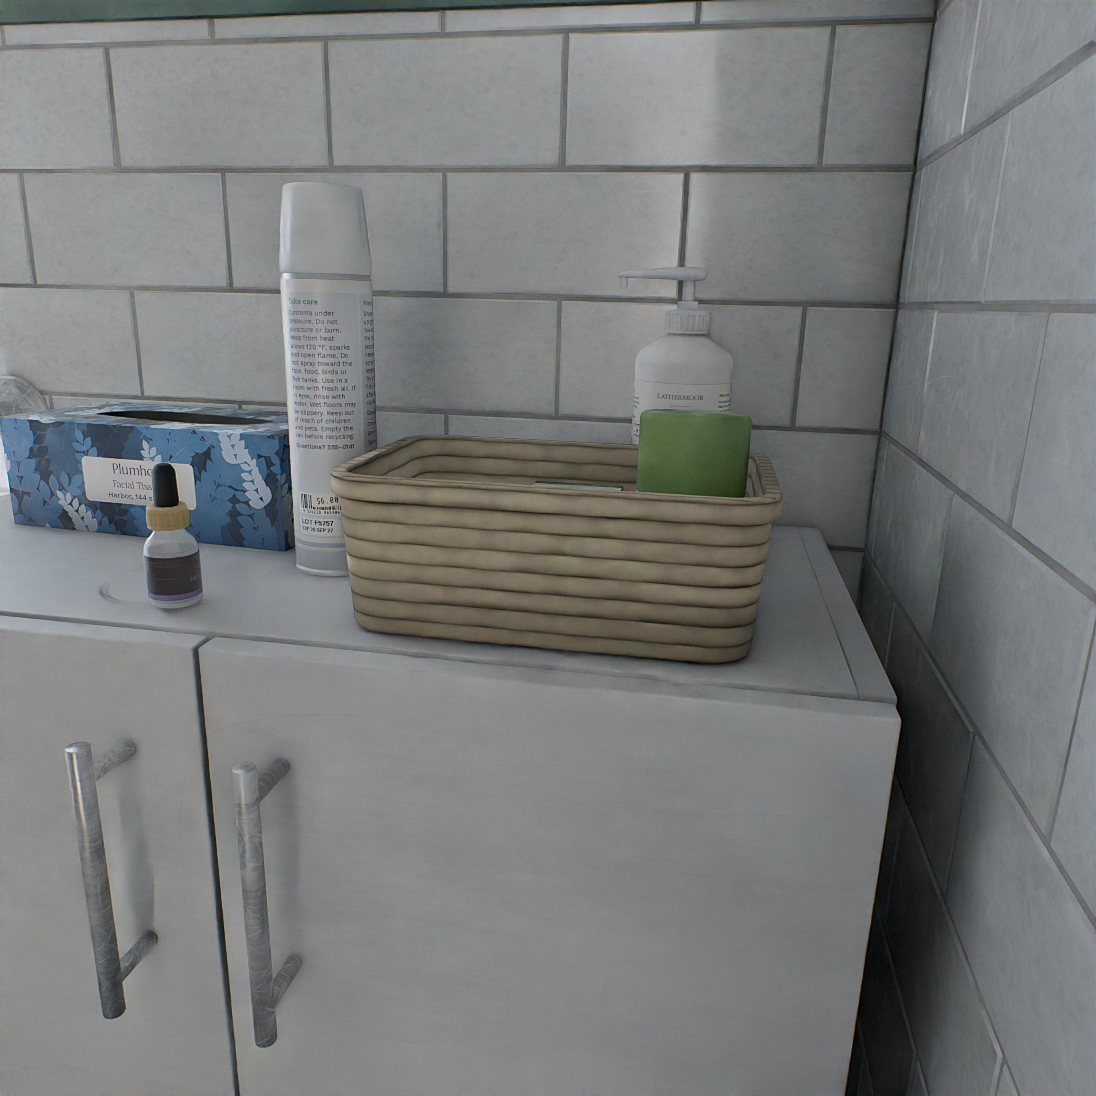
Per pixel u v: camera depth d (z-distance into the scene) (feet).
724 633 1.464
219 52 2.401
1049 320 1.223
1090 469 1.058
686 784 1.422
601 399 2.462
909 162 2.164
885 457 2.276
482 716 1.459
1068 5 1.241
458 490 1.453
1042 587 1.177
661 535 1.423
